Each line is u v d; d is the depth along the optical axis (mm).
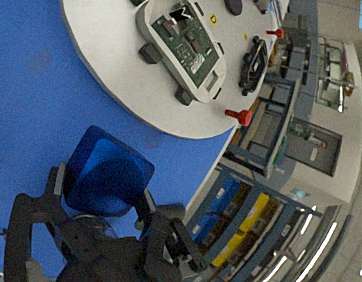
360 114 1846
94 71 81
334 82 2511
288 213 944
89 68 79
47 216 61
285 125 1279
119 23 77
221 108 201
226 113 208
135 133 158
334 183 1862
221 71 156
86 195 95
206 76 140
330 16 2256
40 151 90
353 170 1665
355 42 2147
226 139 318
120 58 89
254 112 2155
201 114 174
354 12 1341
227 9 140
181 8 86
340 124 2156
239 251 1188
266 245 911
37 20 52
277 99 3325
